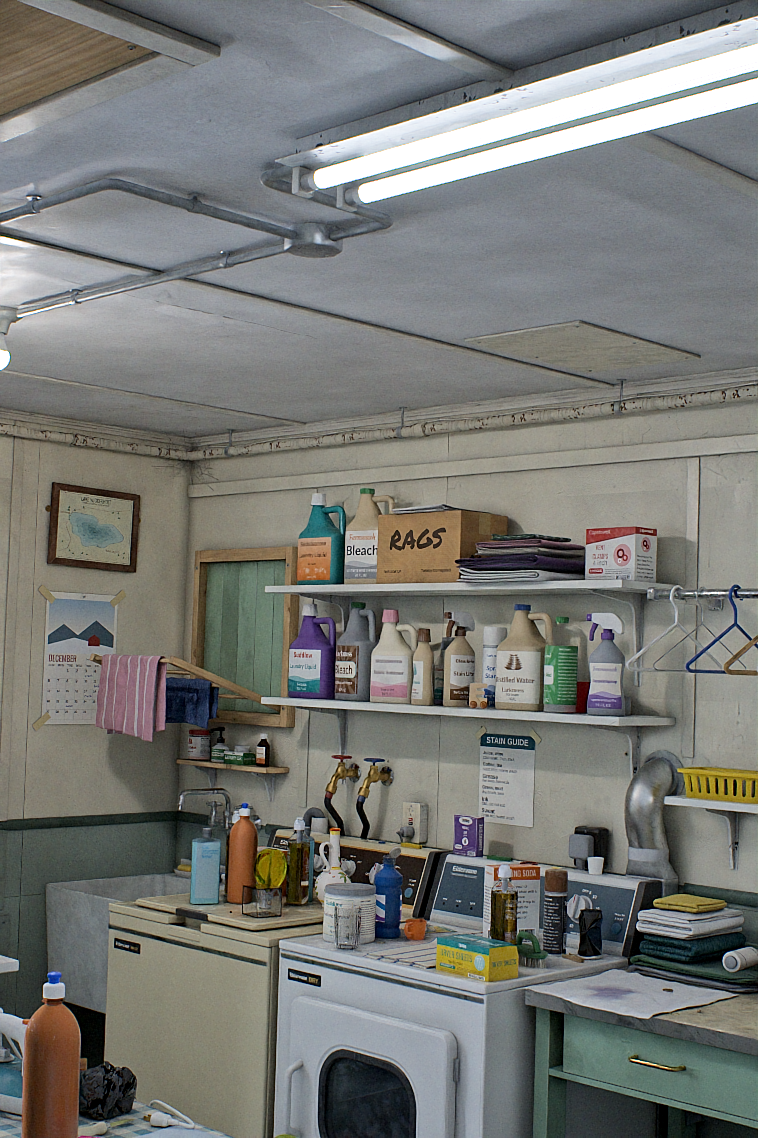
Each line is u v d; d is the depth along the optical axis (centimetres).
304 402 466.0
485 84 204.2
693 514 402.1
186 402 470.9
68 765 511.7
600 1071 336.7
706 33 176.1
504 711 411.0
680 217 263.8
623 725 386.4
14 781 497.1
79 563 514.2
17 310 345.9
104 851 521.1
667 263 293.9
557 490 434.6
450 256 294.1
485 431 454.6
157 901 433.9
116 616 526.1
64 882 501.3
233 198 261.3
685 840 398.0
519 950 370.0
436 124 209.2
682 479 405.8
